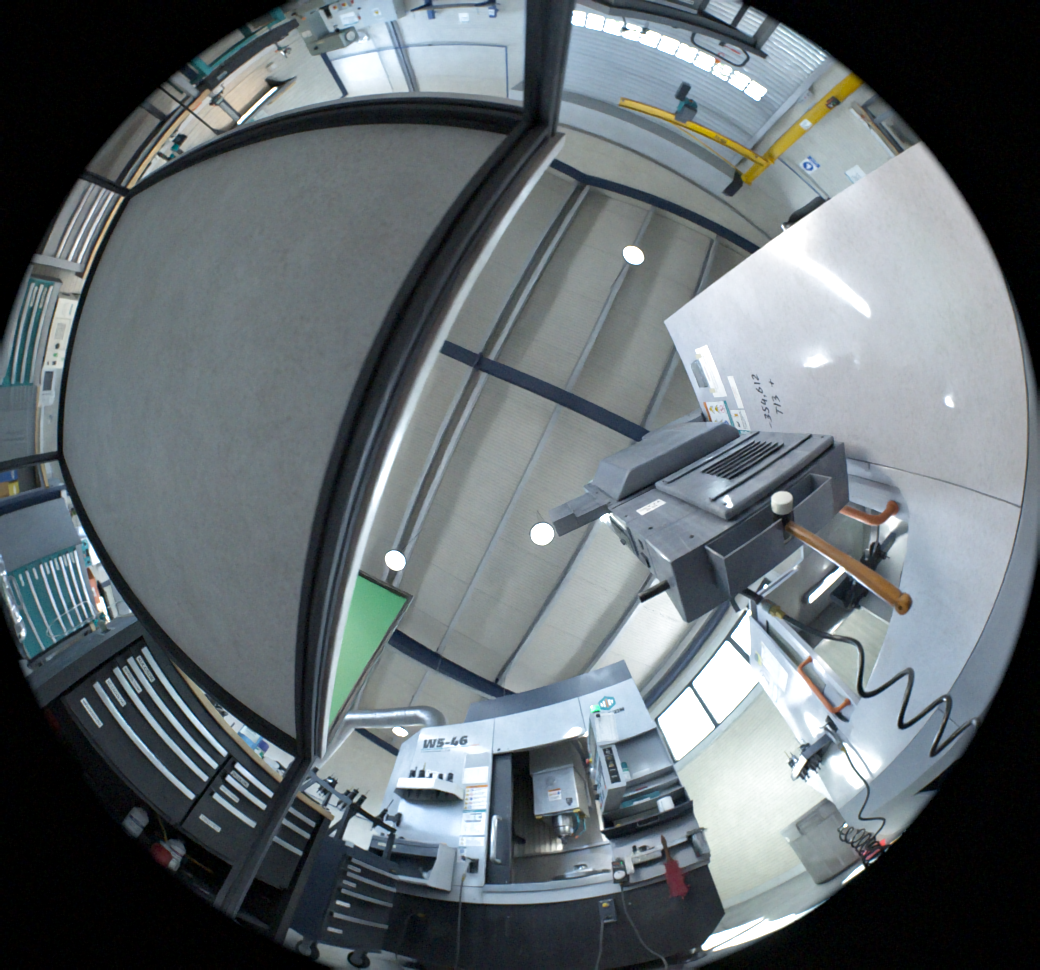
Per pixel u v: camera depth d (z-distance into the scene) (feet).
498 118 0.659
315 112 0.578
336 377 0.930
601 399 13.718
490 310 13.986
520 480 14.586
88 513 1.062
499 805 4.312
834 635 0.876
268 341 0.901
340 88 3.098
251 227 0.797
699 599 1.568
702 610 1.581
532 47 0.275
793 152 3.617
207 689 1.119
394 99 0.594
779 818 2.903
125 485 1.002
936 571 0.615
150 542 1.059
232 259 0.822
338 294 0.880
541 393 13.404
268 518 1.012
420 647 15.523
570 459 14.176
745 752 6.435
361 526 1.011
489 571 15.279
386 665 17.180
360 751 15.435
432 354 0.951
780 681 3.292
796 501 1.461
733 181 6.669
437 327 0.907
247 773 1.421
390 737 18.072
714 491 1.829
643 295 12.896
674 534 1.764
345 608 1.108
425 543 15.831
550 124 0.649
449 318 0.927
